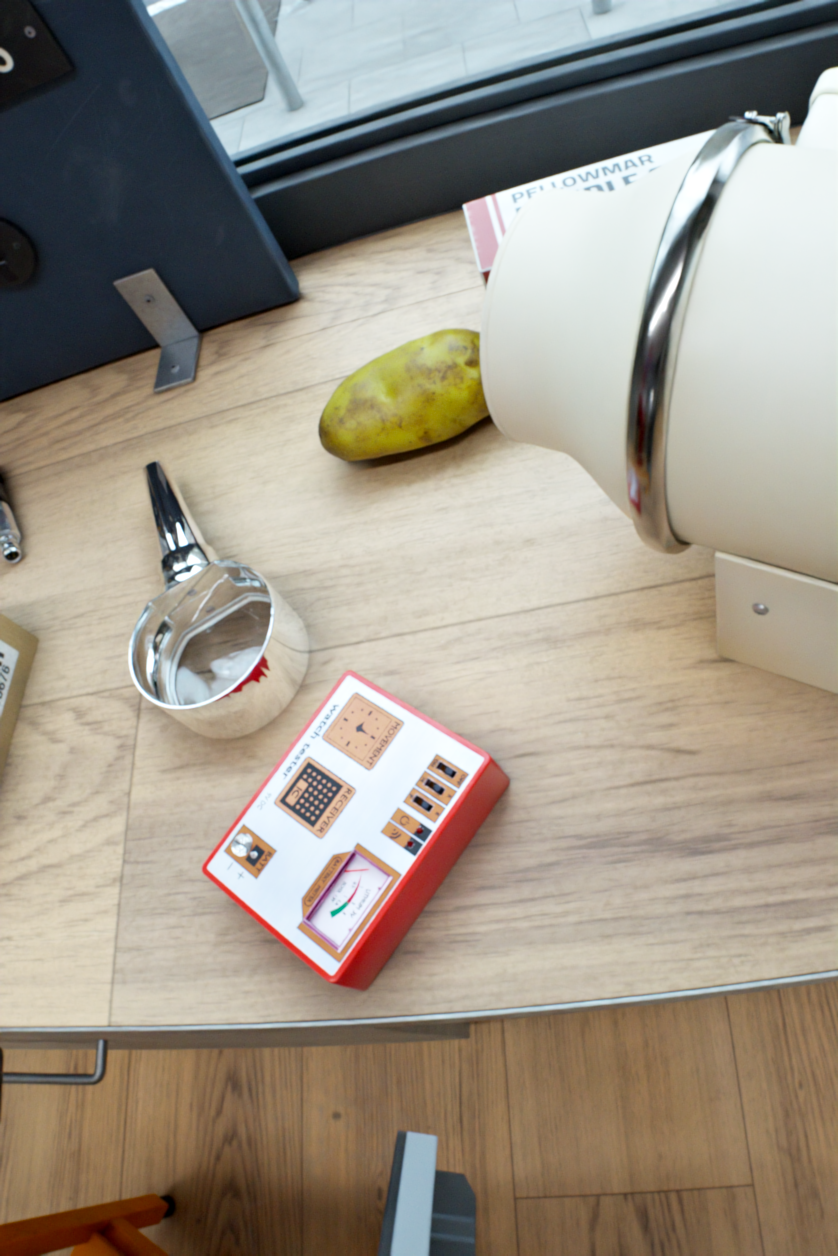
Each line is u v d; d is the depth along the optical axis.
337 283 0.543
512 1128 0.849
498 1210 0.814
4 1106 1.020
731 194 0.223
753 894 0.303
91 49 0.386
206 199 0.468
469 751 0.331
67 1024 0.358
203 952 0.356
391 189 0.528
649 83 0.468
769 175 0.223
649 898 0.314
